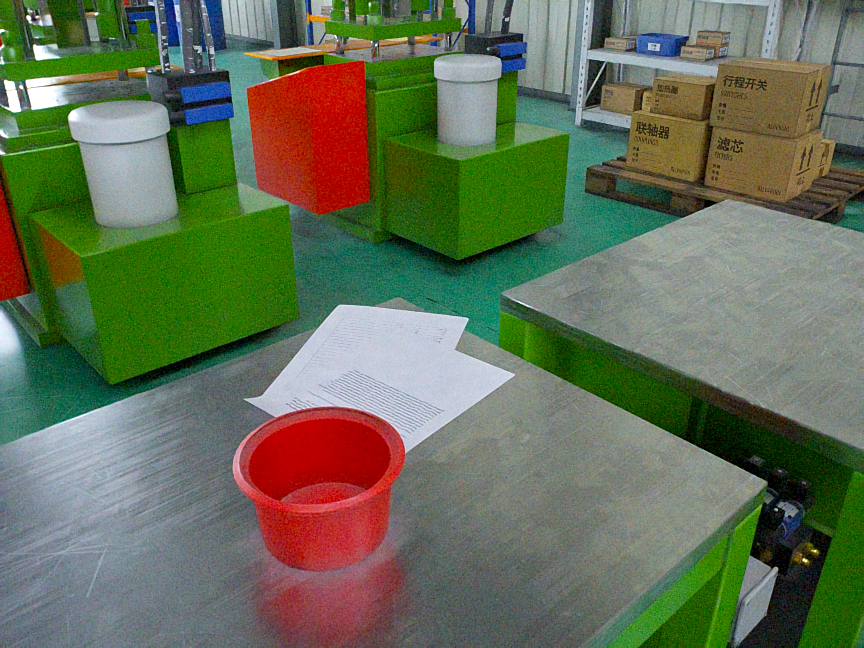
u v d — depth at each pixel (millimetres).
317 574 693
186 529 746
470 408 932
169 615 652
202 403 945
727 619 881
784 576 1555
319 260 3422
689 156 3930
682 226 1498
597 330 1112
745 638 1419
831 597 942
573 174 4604
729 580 833
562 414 919
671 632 902
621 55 5271
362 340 1087
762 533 1503
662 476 814
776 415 921
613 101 5581
